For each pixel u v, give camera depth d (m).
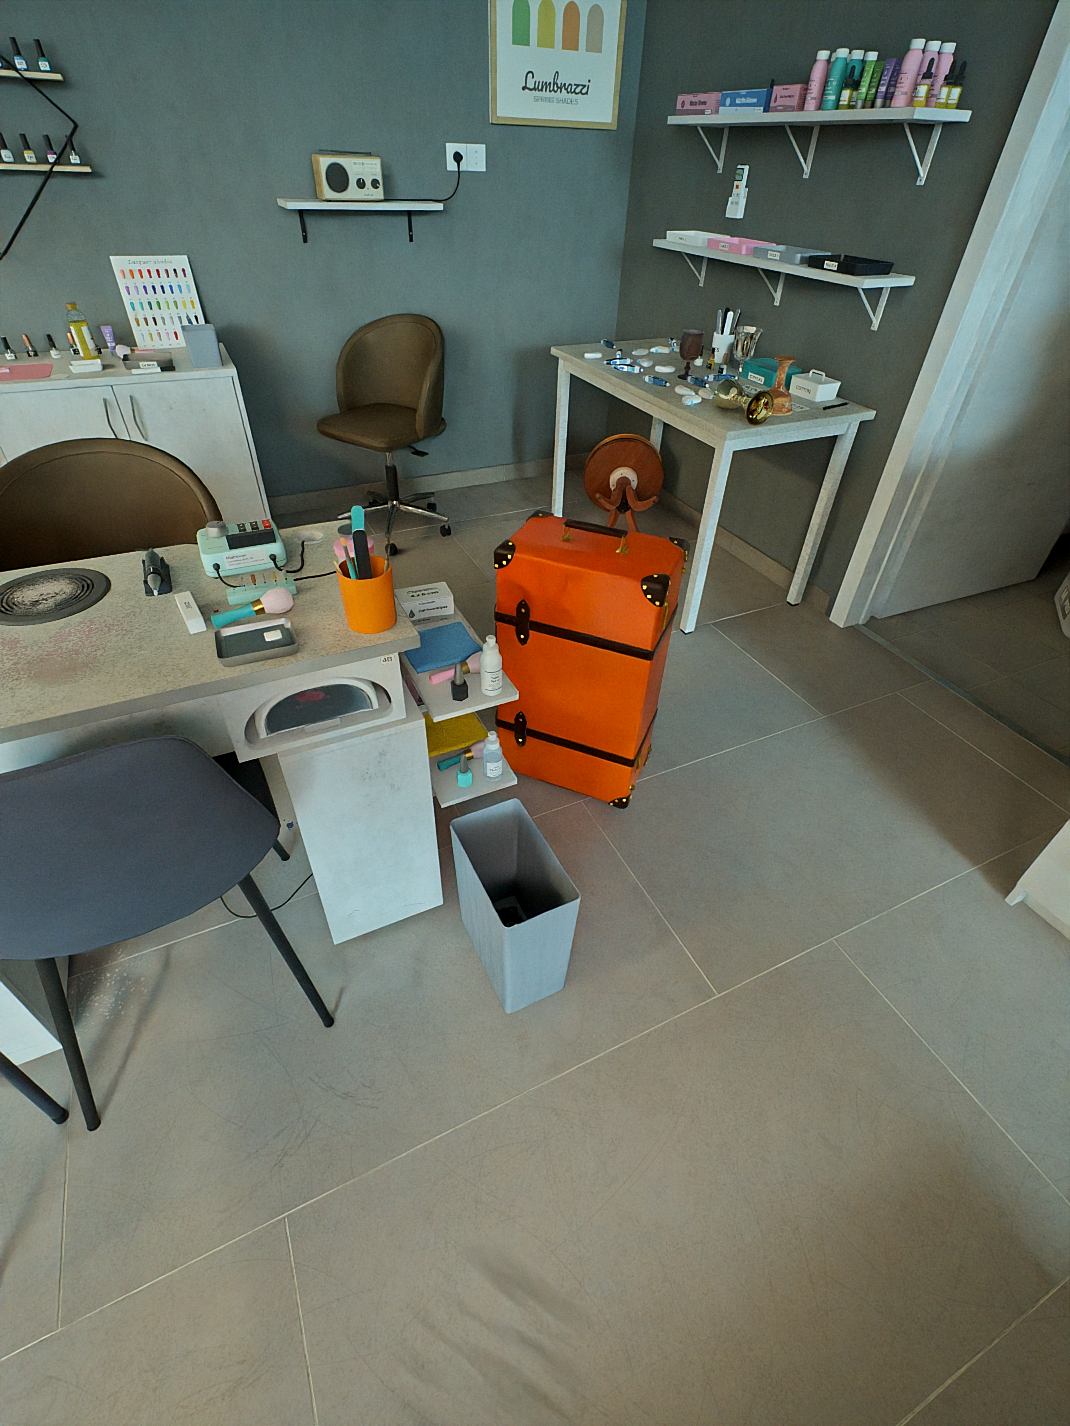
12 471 1.572
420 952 1.507
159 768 0.793
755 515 2.894
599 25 2.684
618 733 1.685
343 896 1.405
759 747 2.067
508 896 1.619
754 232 2.524
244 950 1.499
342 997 1.423
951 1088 1.320
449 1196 1.160
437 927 1.557
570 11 2.620
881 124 2.014
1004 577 2.846
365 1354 1.007
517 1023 1.391
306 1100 1.269
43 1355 0.999
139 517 1.756
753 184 2.475
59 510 1.665
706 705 2.219
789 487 2.684
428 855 1.448
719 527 3.109
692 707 2.209
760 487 2.826
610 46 2.740
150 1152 1.198
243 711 1.055
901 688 2.322
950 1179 1.202
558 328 3.329
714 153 2.600
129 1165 1.182
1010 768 2.028
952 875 1.715
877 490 2.318
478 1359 1.007
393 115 2.581
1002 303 1.984
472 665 1.332
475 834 1.426
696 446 3.125
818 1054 1.362
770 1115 1.272
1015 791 1.954
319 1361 1.000
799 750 2.062
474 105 2.670
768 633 2.568
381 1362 1.001
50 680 0.960
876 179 2.067
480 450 3.528
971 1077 1.337
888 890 1.674
